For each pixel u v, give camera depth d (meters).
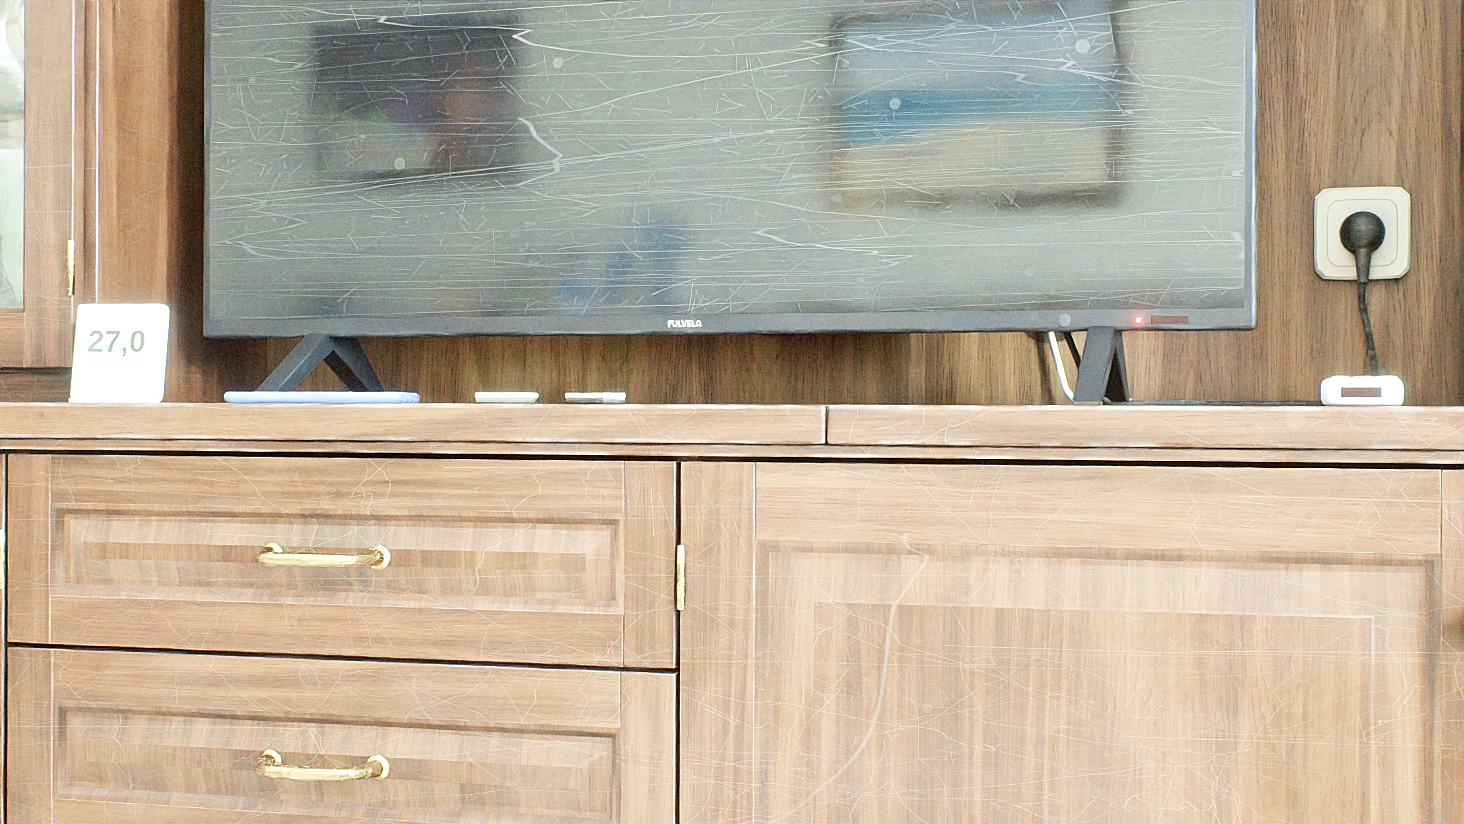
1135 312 1.598
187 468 1.630
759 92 1.692
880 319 1.661
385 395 1.592
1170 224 1.589
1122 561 1.437
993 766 1.455
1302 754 1.397
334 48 1.813
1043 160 1.620
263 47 1.835
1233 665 1.410
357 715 1.590
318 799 1.607
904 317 1.655
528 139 1.756
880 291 1.660
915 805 1.470
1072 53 1.613
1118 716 1.431
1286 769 1.400
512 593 1.562
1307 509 1.396
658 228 1.719
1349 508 1.388
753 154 1.693
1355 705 1.388
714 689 1.510
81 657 1.656
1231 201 1.575
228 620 1.620
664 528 1.521
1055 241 1.617
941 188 1.645
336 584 1.602
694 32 1.709
